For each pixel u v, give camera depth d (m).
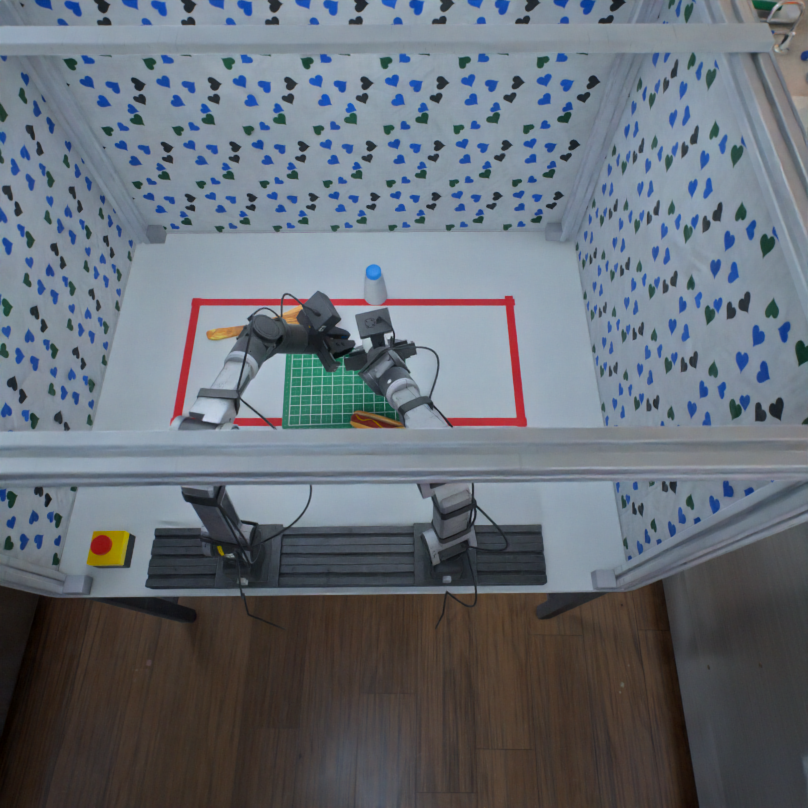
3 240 1.084
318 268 1.582
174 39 0.730
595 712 1.803
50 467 0.509
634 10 1.085
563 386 1.432
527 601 1.940
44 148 1.209
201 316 1.515
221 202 1.529
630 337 1.217
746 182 0.797
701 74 0.916
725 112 0.848
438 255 1.601
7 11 1.052
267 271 1.577
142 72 1.201
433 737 1.773
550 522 1.290
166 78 1.214
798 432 0.525
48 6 1.082
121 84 1.225
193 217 1.578
